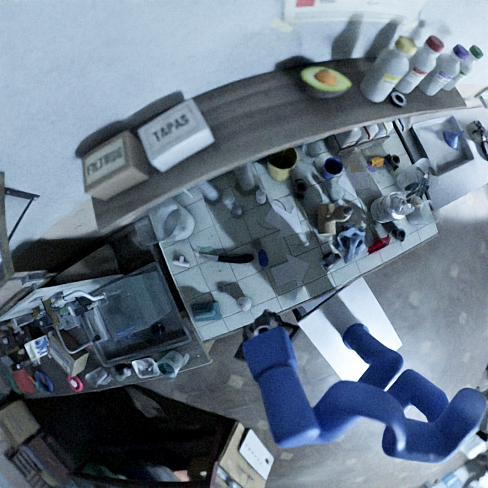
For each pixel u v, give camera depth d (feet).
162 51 0.692
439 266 5.688
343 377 2.808
